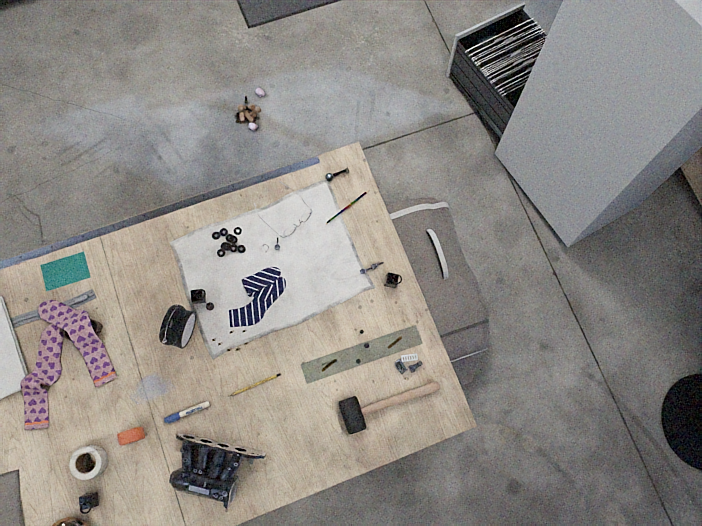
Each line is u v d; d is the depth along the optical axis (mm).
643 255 2774
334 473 1601
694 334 2688
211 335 1676
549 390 2586
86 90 2833
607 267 2748
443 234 2430
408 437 1636
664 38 1632
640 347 2658
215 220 1766
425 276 2350
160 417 1613
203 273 1721
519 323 2656
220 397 1636
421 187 2799
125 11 2957
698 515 2483
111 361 1644
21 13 2923
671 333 2683
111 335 1662
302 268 1742
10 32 2892
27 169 2714
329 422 1635
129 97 2835
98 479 1563
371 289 1738
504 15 2736
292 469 1598
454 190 2804
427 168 2826
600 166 2176
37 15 2924
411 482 2456
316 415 1638
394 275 1701
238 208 1780
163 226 1752
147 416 1612
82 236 1730
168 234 1747
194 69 2893
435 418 1653
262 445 1609
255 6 2999
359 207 1802
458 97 2934
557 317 2673
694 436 2534
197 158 2774
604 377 2614
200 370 1651
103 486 1560
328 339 1694
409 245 2369
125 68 2874
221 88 2875
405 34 3011
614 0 1726
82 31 2914
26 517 1529
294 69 2924
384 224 1792
